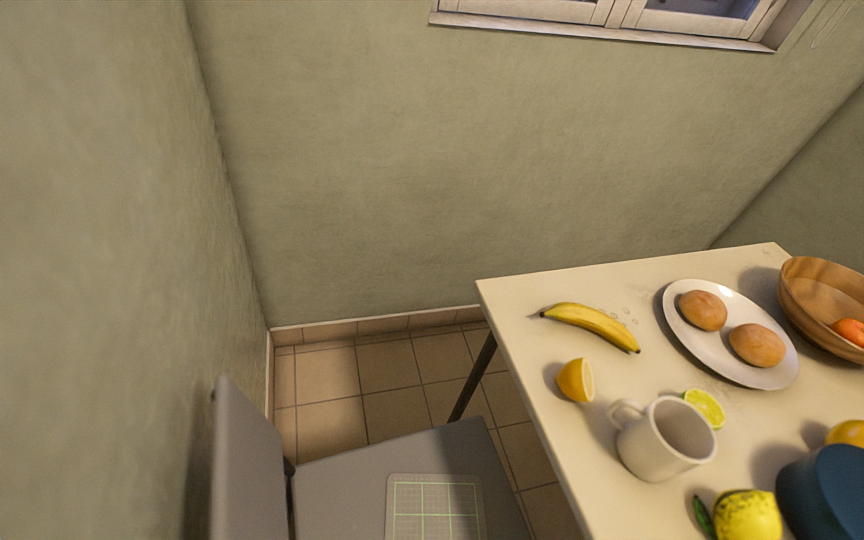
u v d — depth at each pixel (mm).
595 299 733
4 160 231
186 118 590
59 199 278
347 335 1429
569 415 568
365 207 1027
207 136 707
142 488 367
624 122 1027
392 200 1032
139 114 424
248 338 952
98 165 333
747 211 1453
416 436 796
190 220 572
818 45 925
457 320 1536
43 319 253
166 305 458
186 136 583
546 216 1225
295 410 1238
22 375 232
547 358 629
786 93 1089
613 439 552
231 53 700
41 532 237
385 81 801
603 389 605
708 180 1286
